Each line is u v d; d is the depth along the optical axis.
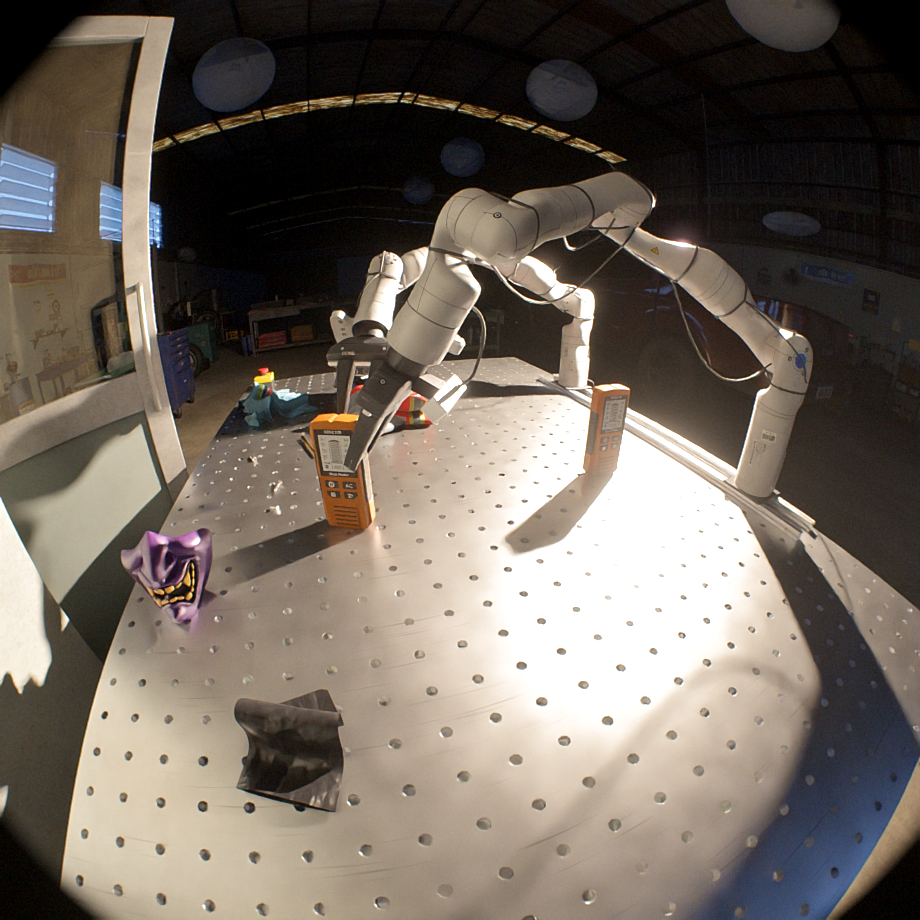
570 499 0.691
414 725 0.315
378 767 0.270
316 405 1.172
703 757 0.250
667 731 0.287
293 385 1.406
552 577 0.511
